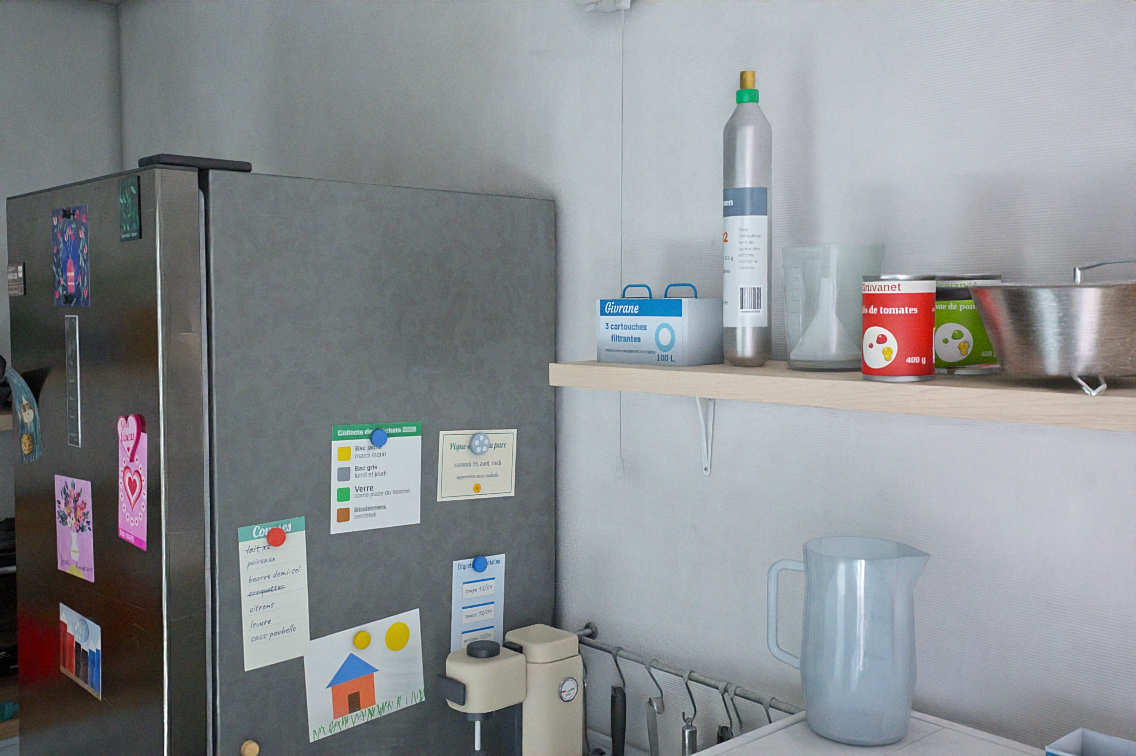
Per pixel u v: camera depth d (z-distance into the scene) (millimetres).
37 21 3031
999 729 1292
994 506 1285
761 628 1542
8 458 3032
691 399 1621
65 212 1576
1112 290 984
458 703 1541
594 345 1769
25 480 1783
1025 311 1028
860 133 1396
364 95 2238
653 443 1681
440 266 1648
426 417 1644
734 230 1374
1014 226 1254
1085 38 1191
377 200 1570
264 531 1479
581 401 1797
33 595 1773
